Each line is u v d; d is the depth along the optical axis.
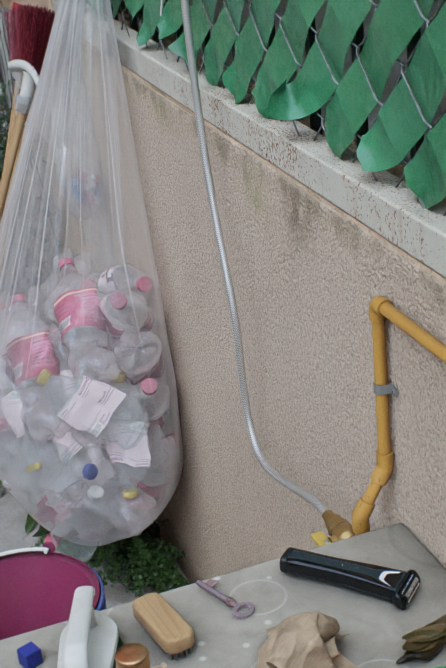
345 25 1.476
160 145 2.268
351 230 1.540
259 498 2.179
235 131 1.879
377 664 1.348
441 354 1.336
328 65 1.557
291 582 1.493
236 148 1.877
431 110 1.338
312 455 1.865
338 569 1.462
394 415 1.543
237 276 2.013
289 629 1.291
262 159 1.794
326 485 1.836
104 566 2.777
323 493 1.857
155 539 2.814
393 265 1.448
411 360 1.460
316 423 1.817
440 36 1.278
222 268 1.927
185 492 2.701
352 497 1.746
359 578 1.446
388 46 1.383
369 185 1.490
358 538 1.562
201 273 2.204
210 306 2.198
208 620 1.443
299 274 1.745
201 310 2.258
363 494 1.703
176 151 2.180
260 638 1.405
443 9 1.266
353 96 1.508
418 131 1.379
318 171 1.610
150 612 1.410
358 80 1.492
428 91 1.335
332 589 1.473
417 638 1.345
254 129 1.799
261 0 1.713
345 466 1.744
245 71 1.839
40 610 2.389
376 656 1.360
